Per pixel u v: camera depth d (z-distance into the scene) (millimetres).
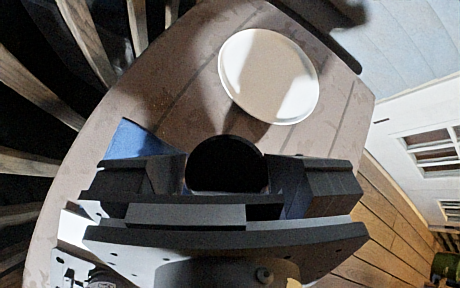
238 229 64
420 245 1404
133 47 413
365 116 392
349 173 87
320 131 342
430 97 535
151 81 253
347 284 1039
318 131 341
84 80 2768
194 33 278
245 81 293
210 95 281
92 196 63
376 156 1124
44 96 207
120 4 820
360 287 1081
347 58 649
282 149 313
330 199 79
